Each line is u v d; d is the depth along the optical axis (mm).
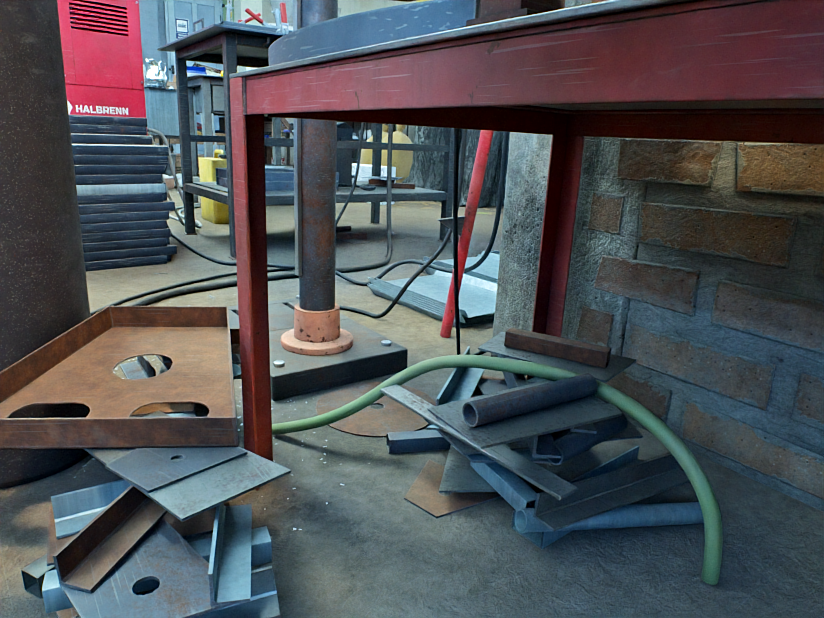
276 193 2313
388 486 807
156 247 2066
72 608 517
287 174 2436
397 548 684
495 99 334
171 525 581
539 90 307
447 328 1421
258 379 781
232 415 639
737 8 222
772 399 822
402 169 5586
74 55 2221
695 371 909
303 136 1066
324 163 1078
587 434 714
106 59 2308
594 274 1045
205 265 2103
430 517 743
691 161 870
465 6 390
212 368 737
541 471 640
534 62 307
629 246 979
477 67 343
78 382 690
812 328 765
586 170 1029
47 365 711
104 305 1573
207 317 848
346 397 1073
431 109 826
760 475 850
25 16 655
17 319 710
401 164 5566
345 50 475
